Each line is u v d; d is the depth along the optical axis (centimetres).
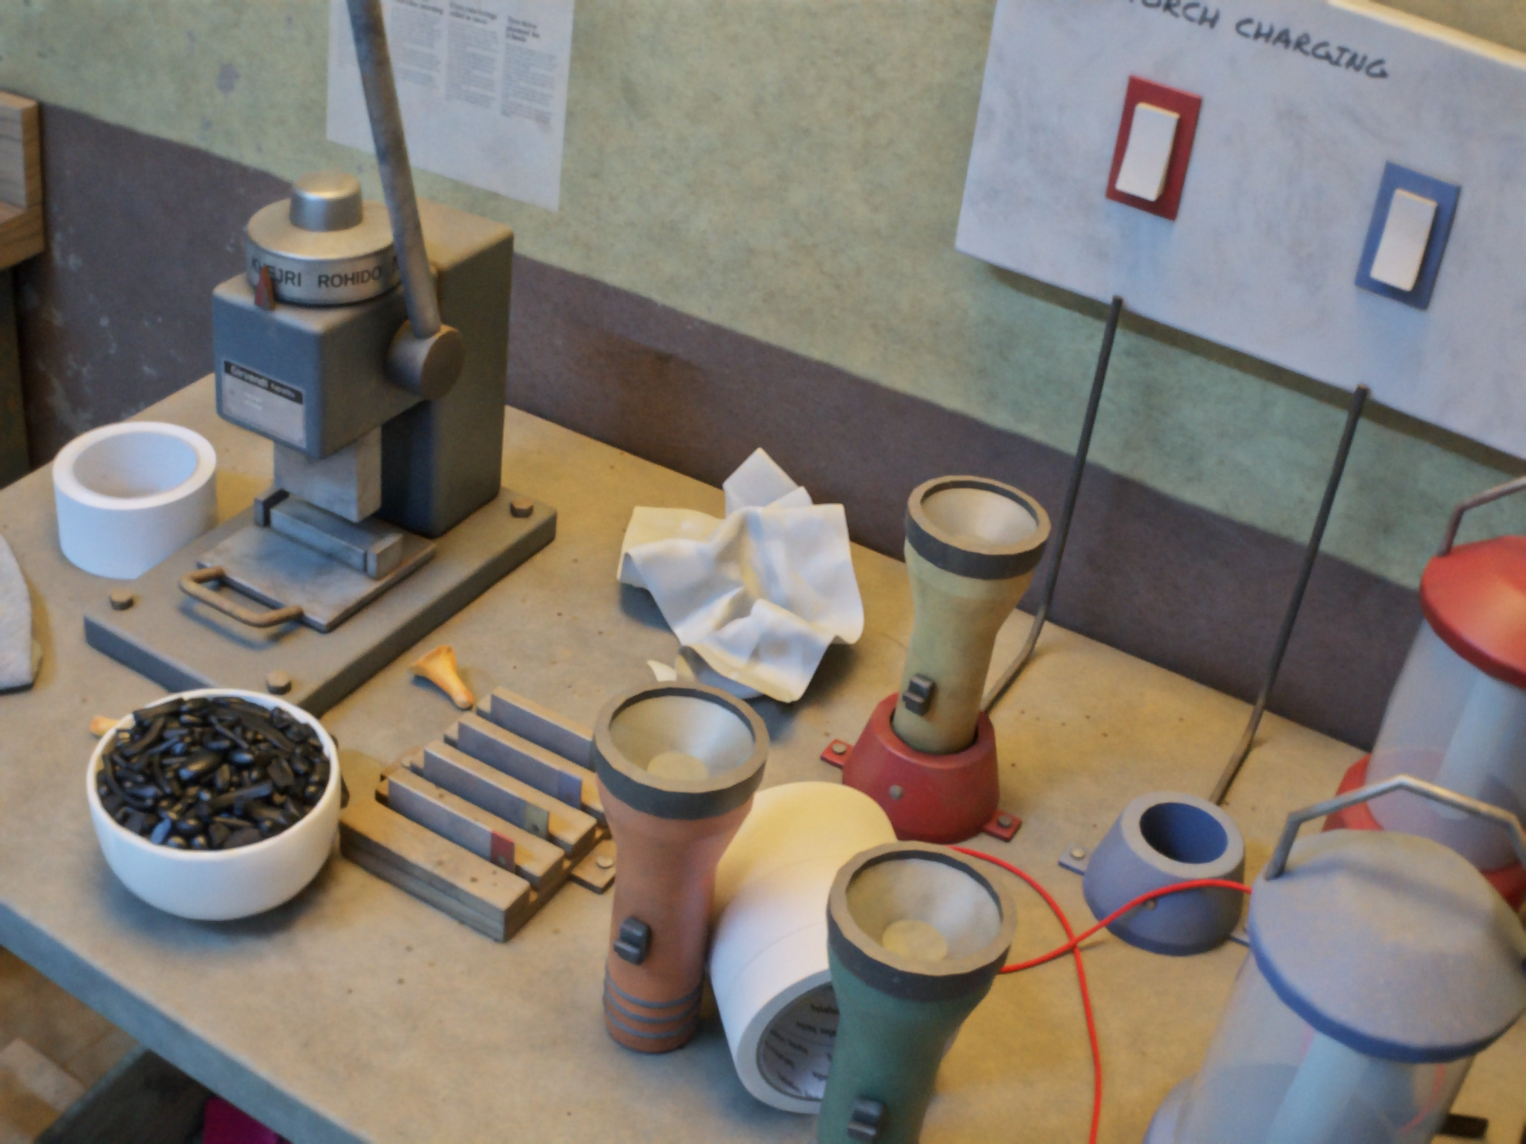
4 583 99.4
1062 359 102.8
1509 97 80.2
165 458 108.6
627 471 119.4
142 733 83.0
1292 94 85.9
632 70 108.2
